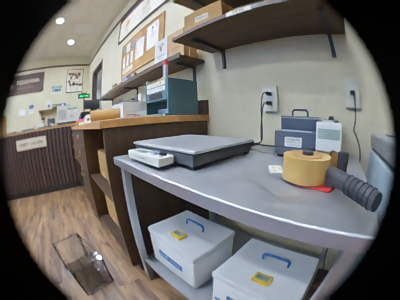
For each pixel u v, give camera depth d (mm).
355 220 156
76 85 3491
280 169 427
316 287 541
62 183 1934
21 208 1181
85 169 1303
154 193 863
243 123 909
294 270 399
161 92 906
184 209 1017
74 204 1579
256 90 821
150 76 1276
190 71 1121
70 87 3382
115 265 840
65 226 1140
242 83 869
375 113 412
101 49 2749
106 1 1605
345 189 199
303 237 185
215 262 613
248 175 403
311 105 637
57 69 3005
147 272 749
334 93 545
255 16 497
